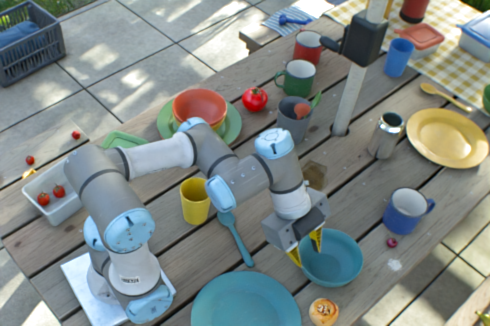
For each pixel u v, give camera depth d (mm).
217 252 1224
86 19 3076
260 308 1133
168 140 891
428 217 1278
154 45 2915
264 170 860
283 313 1116
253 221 1276
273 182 878
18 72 2713
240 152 1411
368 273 1186
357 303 1141
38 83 2731
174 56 2852
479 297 1471
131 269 860
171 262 1209
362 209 1295
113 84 2717
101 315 1114
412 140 1412
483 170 1369
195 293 1164
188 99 1456
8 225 1274
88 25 3039
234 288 1157
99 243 981
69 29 3018
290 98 1393
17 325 1918
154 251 1227
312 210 940
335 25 1763
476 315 1437
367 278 1178
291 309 1117
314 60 1605
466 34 1639
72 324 1118
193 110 1463
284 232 927
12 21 3071
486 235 2136
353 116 1494
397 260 1205
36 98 2661
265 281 1158
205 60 2831
